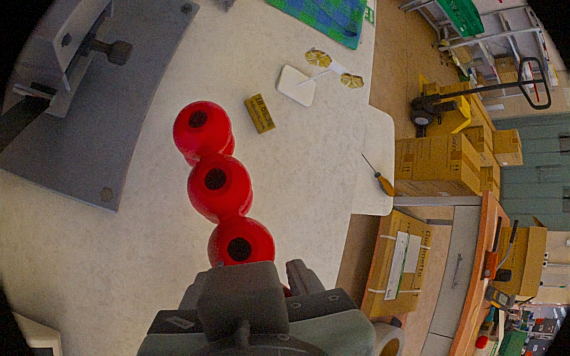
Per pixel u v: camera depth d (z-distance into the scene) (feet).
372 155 2.573
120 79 0.629
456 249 3.431
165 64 0.704
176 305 0.802
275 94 1.026
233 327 0.238
